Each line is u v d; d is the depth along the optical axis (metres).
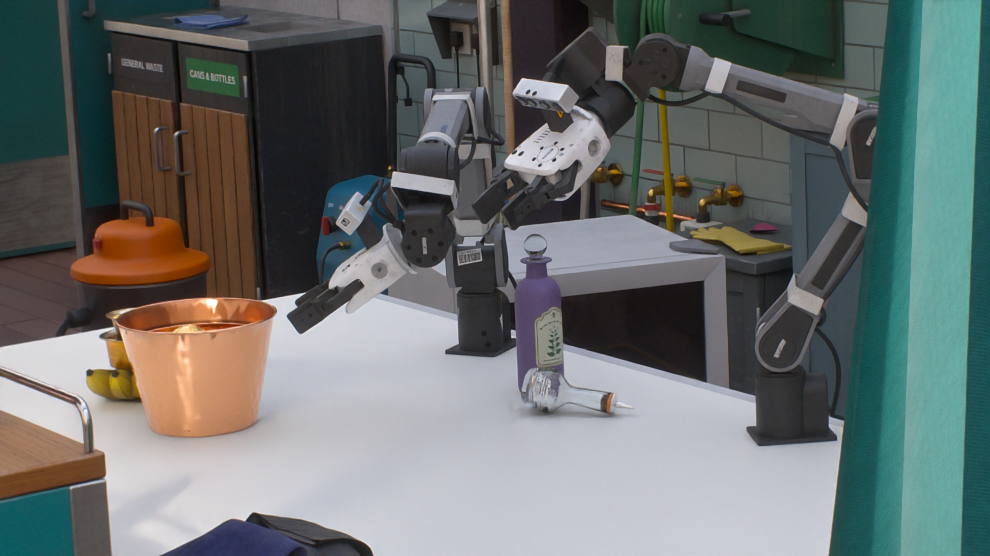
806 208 6.197
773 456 3.481
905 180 1.345
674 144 7.106
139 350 3.668
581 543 3.163
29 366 4.135
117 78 8.551
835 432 3.578
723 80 3.456
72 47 8.624
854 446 1.381
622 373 3.934
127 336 3.679
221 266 8.175
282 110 7.964
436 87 7.942
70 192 9.811
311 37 7.985
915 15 1.328
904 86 1.339
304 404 3.841
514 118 7.366
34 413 3.858
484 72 6.120
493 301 4.072
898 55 1.336
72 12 8.608
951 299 1.216
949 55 1.208
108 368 4.100
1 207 9.678
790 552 3.097
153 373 3.670
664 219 7.182
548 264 4.912
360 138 8.127
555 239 5.130
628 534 3.189
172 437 3.699
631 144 7.246
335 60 8.041
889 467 1.375
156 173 8.414
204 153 8.154
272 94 7.938
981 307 1.231
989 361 1.237
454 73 7.859
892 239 1.356
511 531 3.220
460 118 3.778
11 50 9.615
